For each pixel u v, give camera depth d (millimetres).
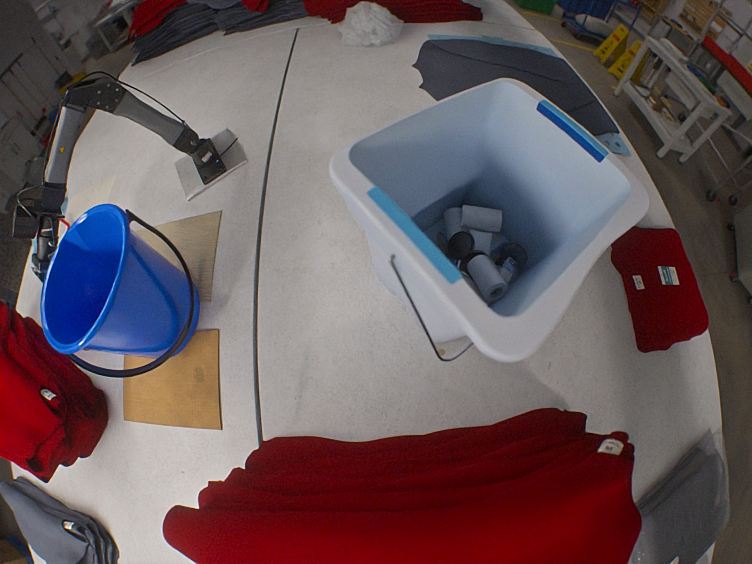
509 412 522
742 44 1319
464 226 555
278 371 548
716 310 1498
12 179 1762
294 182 692
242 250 632
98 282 458
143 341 426
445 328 401
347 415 524
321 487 374
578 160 344
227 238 643
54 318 325
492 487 281
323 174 698
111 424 488
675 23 2277
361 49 915
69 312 371
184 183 693
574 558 192
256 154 729
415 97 802
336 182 285
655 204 696
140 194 703
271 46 958
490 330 234
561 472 250
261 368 550
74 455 370
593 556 189
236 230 650
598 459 237
